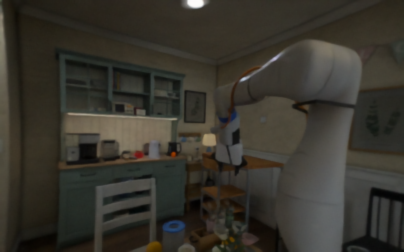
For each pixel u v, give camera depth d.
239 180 3.372
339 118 0.315
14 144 2.057
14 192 2.112
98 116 2.768
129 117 2.991
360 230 2.044
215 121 3.918
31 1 2.273
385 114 1.885
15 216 2.218
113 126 2.877
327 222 0.288
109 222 1.403
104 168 2.434
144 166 2.701
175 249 0.957
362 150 2.000
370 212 1.881
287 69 0.316
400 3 1.852
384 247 1.724
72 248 2.299
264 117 2.939
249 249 1.051
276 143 2.792
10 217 2.002
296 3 2.074
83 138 2.303
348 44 2.128
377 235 1.833
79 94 2.378
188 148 3.615
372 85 1.968
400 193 1.755
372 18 1.989
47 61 2.484
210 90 3.820
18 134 2.239
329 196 0.290
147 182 1.575
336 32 2.219
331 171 0.296
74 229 2.317
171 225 1.027
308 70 0.287
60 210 2.228
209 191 2.798
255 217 3.078
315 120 0.348
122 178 2.800
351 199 2.093
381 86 1.918
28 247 2.339
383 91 1.898
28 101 2.409
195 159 3.552
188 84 3.549
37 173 2.484
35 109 2.443
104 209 1.387
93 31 2.708
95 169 2.383
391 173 1.837
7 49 1.883
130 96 2.984
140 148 3.104
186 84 3.526
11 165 1.951
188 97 3.548
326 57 0.287
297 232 0.299
